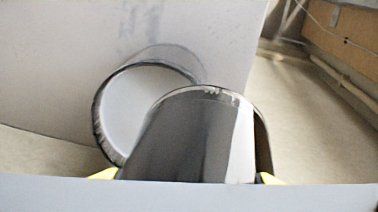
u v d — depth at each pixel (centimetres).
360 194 7.3
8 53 34.2
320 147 51.1
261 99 67.2
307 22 119.5
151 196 7.2
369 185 7.7
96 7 32.6
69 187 7.4
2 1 32.8
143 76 25.6
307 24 119.1
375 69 67.7
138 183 7.8
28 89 35.2
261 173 14.6
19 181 7.5
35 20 33.2
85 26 33.2
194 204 6.9
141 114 26.4
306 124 59.5
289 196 7.3
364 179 44.0
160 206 6.8
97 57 34.0
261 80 81.5
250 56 33.3
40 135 36.5
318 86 90.2
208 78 34.1
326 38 98.6
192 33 33.0
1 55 34.3
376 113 64.6
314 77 100.3
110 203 6.9
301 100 73.3
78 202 6.8
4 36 33.7
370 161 50.2
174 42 33.3
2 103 35.7
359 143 56.6
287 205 6.9
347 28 85.3
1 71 34.8
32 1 32.7
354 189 7.6
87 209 6.6
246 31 32.7
